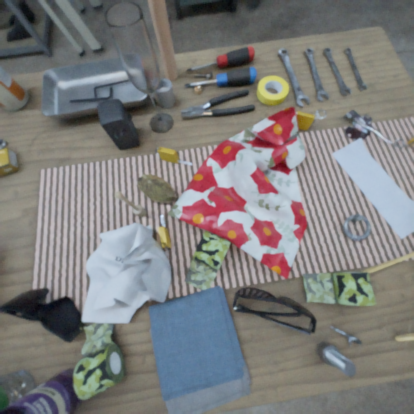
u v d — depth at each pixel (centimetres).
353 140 46.2
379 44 54.8
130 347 35.8
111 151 46.9
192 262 37.0
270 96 48.1
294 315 35.5
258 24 179.2
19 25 157.8
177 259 39.5
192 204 39.4
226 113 48.3
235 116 49.1
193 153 46.0
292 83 50.9
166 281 35.2
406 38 171.5
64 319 34.6
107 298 34.4
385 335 35.7
